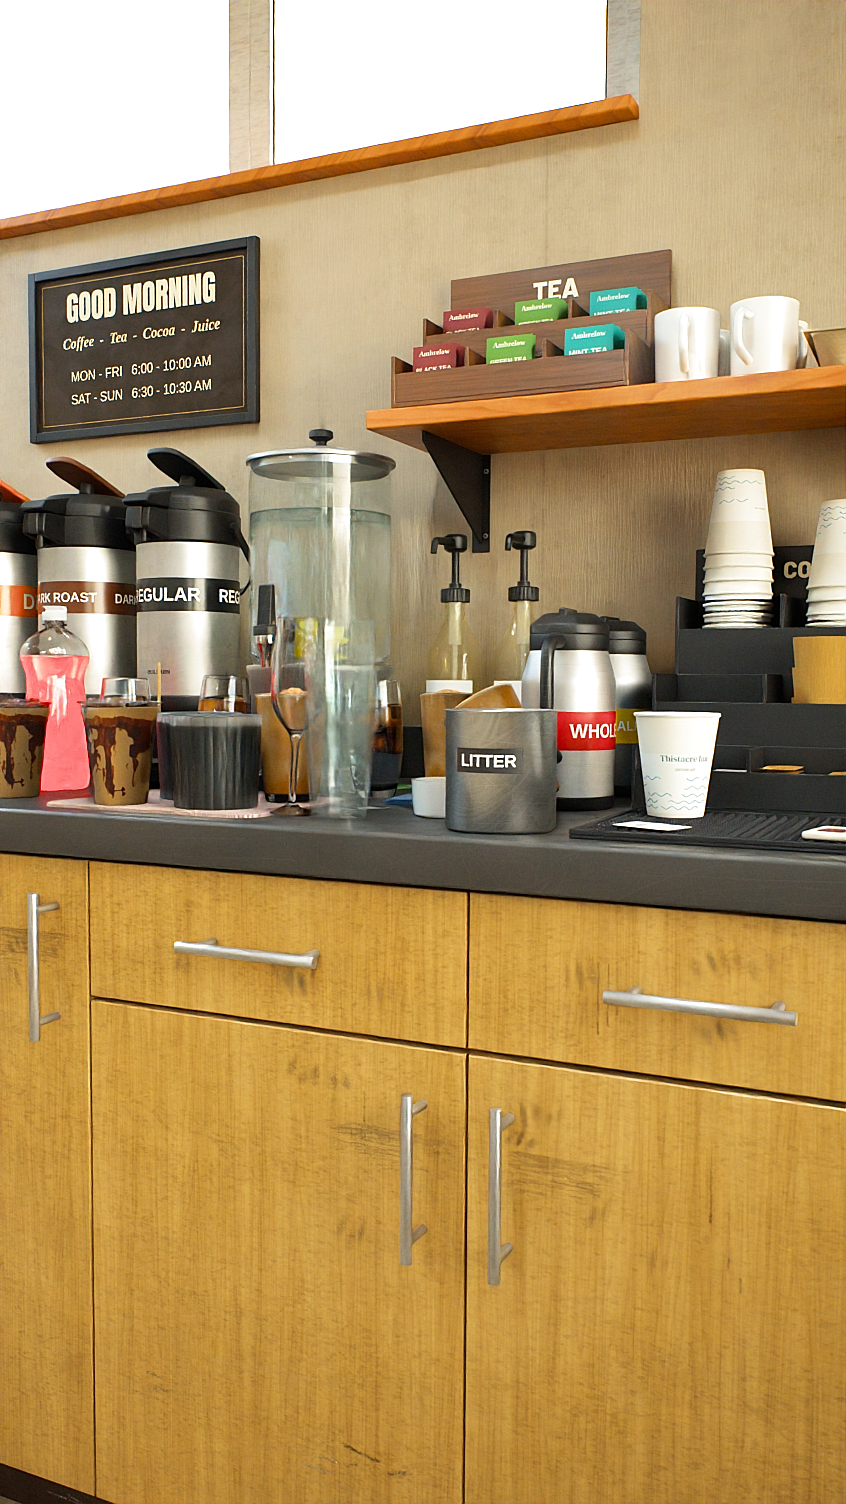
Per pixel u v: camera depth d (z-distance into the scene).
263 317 2.028
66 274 2.173
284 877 1.318
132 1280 1.434
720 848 1.136
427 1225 1.267
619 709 1.631
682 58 1.723
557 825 1.310
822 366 1.478
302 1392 1.342
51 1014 1.448
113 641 1.979
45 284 2.202
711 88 1.708
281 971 1.325
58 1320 1.485
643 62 1.746
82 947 1.439
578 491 1.819
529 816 1.227
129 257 2.115
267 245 2.018
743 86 1.690
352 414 1.969
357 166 1.923
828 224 1.654
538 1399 1.225
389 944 1.268
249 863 1.309
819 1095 1.095
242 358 2.039
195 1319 1.398
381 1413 1.302
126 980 1.414
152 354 2.114
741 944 1.117
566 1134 1.198
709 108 1.711
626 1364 1.184
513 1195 1.225
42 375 2.216
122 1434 1.452
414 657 1.946
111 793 1.443
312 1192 1.323
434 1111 1.257
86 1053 1.444
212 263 2.053
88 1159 1.452
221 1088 1.366
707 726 1.297
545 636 1.462
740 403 1.520
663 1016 1.151
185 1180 1.394
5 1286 1.518
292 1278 1.340
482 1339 1.247
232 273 2.038
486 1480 1.254
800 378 1.450
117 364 2.146
